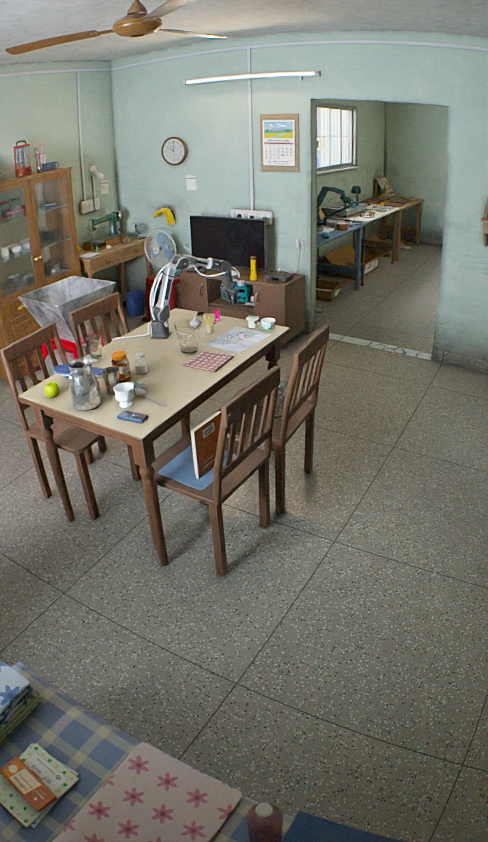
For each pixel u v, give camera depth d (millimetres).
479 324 3923
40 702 1335
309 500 2832
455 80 3057
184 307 4715
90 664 1949
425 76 3143
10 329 3880
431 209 7582
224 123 4065
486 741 1595
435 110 6725
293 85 3630
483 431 3360
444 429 3389
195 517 2730
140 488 2932
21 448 3272
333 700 1822
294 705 1810
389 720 1728
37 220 3778
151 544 2560
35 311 3466
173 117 4238
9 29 2183
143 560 2467
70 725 1278
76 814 1036
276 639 2082
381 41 3122
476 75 2962
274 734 1703
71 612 2178
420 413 3562
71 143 4202
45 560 2443
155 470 2332
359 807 1430
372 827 1357
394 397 3750
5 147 3608
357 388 3866
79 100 4059
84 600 2242
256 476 3015
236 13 2674
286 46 3465
